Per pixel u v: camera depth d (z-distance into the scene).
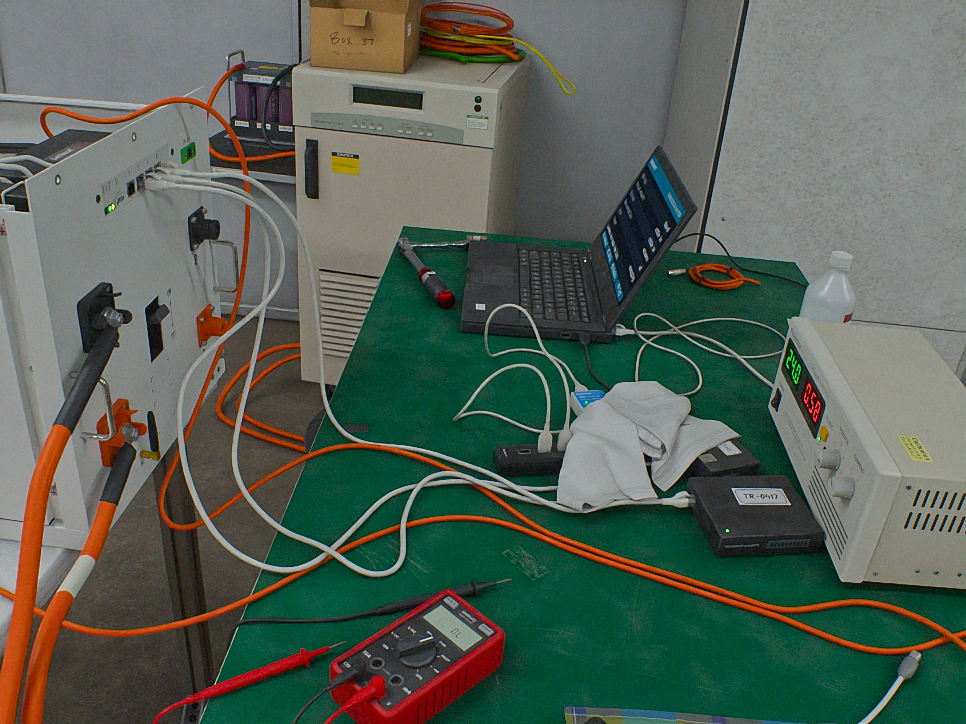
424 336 1.320
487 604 0.839
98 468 0.837
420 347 1.288
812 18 1.703
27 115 1.027
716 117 1.845
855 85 1.756
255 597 0.816
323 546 0.869
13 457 0.798
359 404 1.139
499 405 1.161
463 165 2.075
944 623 0.853
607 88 2.536
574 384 1.225
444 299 1.393
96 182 0.774
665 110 2.552
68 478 0.803
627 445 1.030
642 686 0.763
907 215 1.873
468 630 0.756
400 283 1.485
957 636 0.831
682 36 2.407
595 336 1.332
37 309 0.720
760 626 0.836
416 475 1.013
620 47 2.479
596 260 1.543
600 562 0.900
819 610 0.860
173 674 1.644
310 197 2.182
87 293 0.781
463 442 1.079
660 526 0.961
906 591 0.892
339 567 0.869
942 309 1.968
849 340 1.073
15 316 0.737
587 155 2.634
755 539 0.913
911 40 1.705
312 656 0.757
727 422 1.164
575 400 1.148
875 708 0.749
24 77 2.656
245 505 2.104
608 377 1.249
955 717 0.749
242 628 0.788
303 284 2.304
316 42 2.045
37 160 0.786
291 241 2.327
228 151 2.325
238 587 1.862
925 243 1.899
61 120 1.026
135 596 1.814
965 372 2.859
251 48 2.563
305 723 0.704
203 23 2.539
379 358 1.250
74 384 0.738
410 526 0.929
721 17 1.885
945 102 1.755
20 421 0.777
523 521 0.949
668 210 1.320
